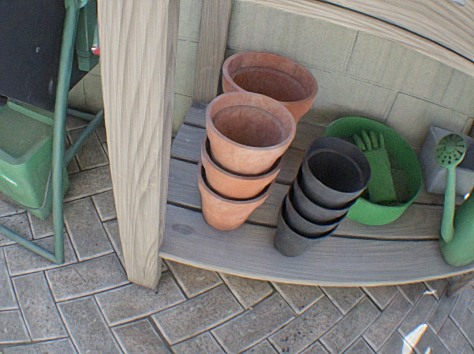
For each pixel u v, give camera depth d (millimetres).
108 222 799
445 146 341
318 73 810
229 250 533
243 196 489
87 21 574
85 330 519
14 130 711
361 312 512
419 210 555
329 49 762
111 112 354
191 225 581
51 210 788
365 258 479
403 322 425
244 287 641
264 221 589
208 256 522
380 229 535
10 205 794
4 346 420
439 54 203
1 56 439
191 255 524
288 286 632
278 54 822
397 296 515
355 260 481
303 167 426
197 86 896
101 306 584
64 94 563
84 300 590
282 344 486
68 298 590
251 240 551
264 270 492
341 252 504
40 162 661
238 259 515
